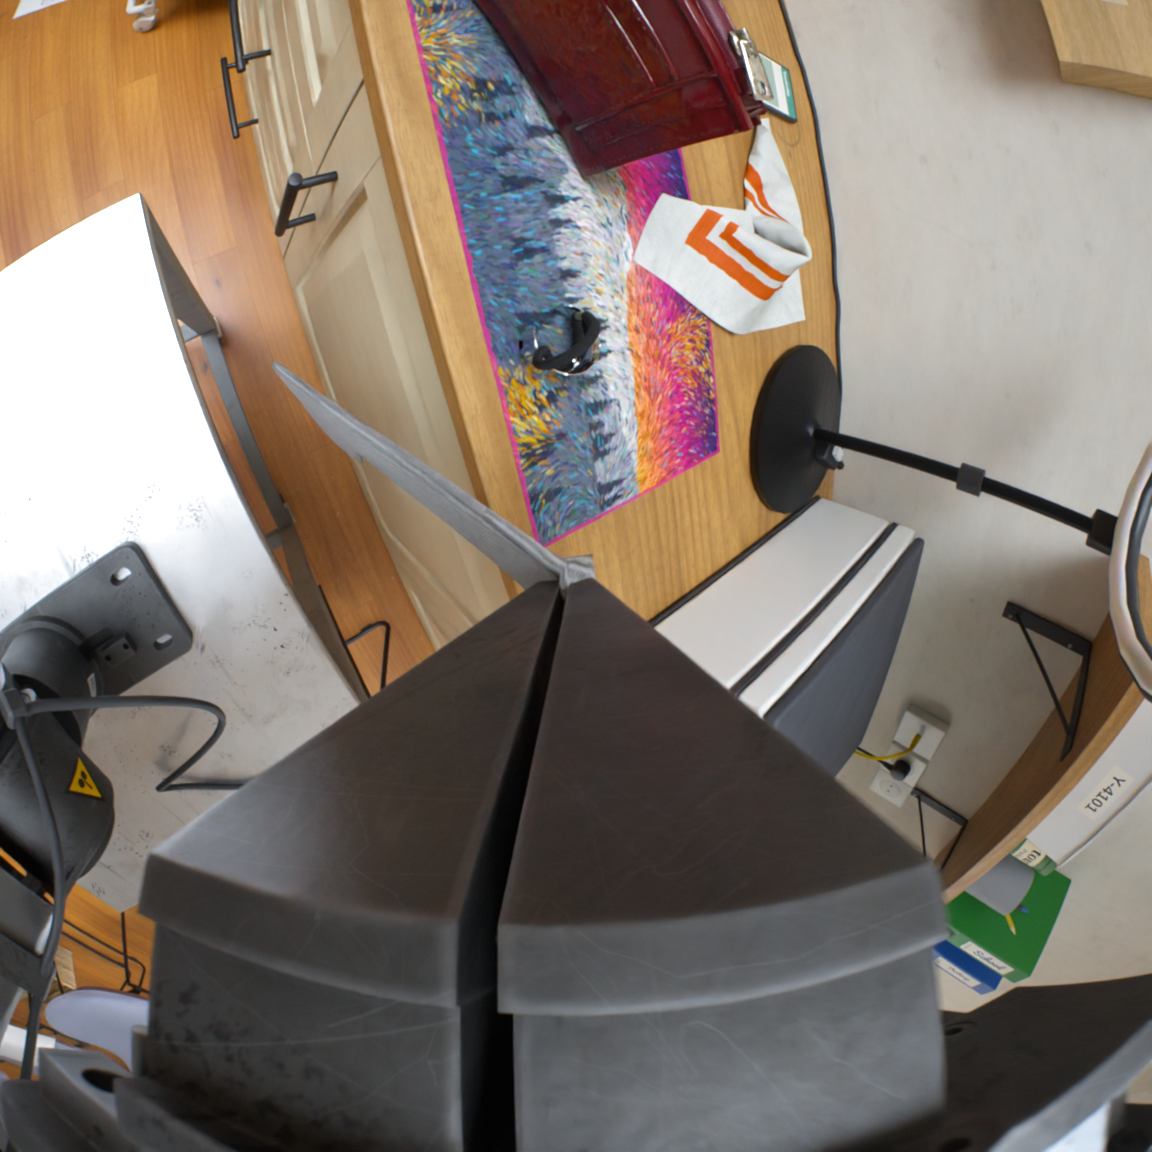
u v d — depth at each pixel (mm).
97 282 133
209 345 568
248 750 278
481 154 215
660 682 50
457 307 253
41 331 121
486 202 232
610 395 342
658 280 326
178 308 321
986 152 235
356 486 1007
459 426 296
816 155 374
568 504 357
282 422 854
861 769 832
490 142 214
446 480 129
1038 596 422
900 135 295
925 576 566
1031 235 252
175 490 203
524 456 320
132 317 154
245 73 372
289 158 378
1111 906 341
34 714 102
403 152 192
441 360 270
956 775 626
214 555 229
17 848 78
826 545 504
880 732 753
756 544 532
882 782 778
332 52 192
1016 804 386
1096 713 262
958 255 333
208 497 217
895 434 516
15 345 113
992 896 417
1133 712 205
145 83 335
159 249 167
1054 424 332
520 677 55
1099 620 350
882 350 474
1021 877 400
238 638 253
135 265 143
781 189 348
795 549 510
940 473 381
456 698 50
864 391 524
